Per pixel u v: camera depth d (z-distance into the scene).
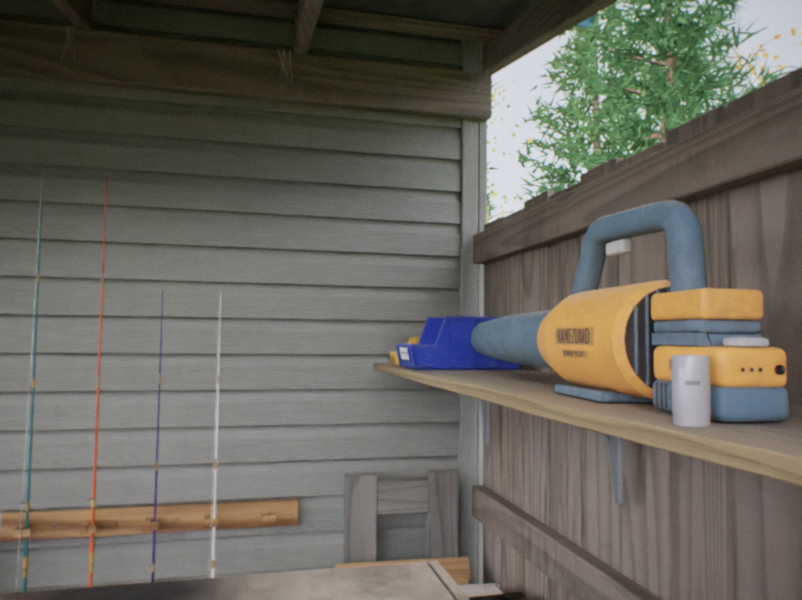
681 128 1.062
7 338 1.680
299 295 1.865
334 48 1.931
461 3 1.676
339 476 1.859
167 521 1.718
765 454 0.441
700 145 0.960
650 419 0.610
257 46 1.890
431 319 1.633
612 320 0.713
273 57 1.839
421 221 1.962
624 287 0.761
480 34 1.869
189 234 1.802
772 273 0.869
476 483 1.946
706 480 0.984
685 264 0.671
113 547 1.719
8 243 1.703
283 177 1.872
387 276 1.927
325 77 1.871
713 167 0.931
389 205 1.942
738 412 0.573
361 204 1.922
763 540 0.872
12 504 1.660
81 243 1.747
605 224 0.832
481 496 1.820
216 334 1.803
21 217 1.705
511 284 1.744
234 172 1.841
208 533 1.767
